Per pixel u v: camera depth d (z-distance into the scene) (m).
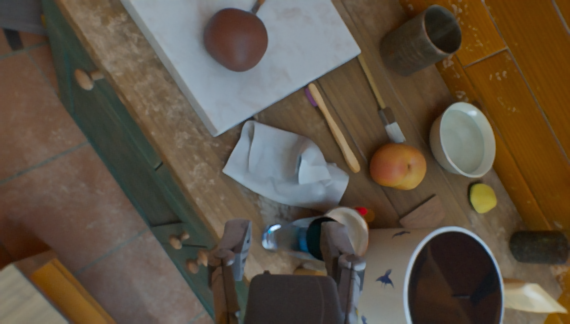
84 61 0.642
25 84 1.154
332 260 0.175
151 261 1.227
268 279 0.102
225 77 0.544
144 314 1.193
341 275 0.160
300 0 0.627
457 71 0.780
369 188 0.669
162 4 0.520
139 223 1.230
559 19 0.607
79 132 1.197
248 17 0.499
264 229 0.568
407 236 0.513
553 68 0.649
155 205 0.915
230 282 0.151
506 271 0.793
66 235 1.135
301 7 0.626
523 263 0.822
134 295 1.189
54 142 1.162
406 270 0.461
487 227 0.789
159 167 0.653
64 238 1.131
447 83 0.811
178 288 1.249
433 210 0.720
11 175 1.100
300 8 0.625
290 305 0.092
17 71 1.150
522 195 0.820
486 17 0.685
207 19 0.546
